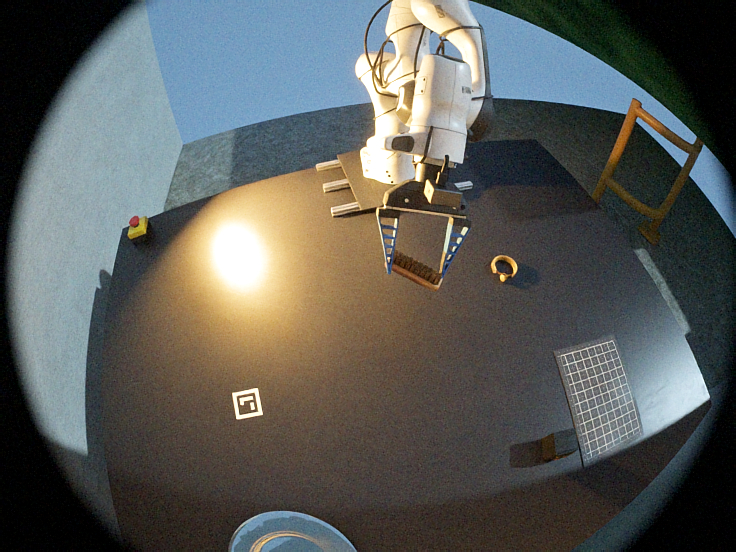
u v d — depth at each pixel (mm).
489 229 932
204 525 478
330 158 2541
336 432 622
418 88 447
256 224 941
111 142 1416
